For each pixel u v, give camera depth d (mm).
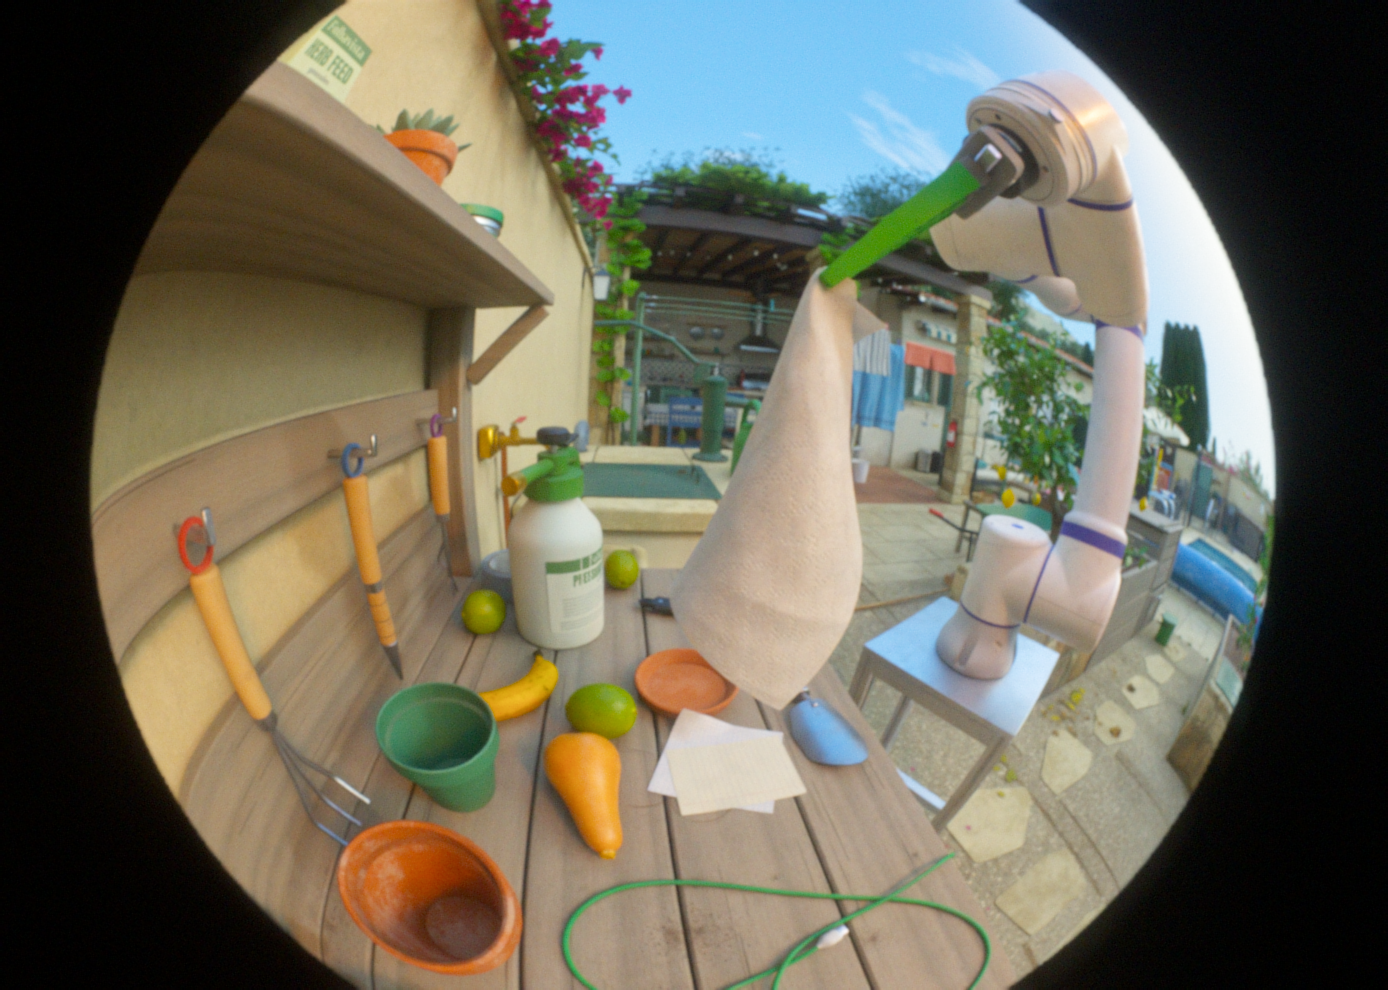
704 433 1963
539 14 316
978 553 670
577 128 781
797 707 428
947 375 6207
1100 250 169
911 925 150
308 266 203
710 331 9171
